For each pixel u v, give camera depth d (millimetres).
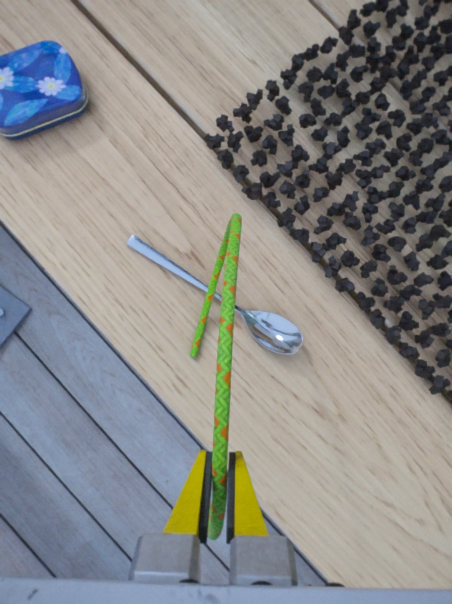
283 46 280
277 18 283
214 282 230
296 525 231
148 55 267
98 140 254
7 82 235
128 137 256
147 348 237
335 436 241
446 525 240
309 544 230
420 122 264
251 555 86
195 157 259
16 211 241
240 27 278
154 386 234
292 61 263
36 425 1016
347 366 249
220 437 112
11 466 995
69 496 999
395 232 267
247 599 70
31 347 1044
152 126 259
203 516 102
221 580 1008
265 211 259
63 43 261
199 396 236
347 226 253
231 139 247
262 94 257
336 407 244
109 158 253
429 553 237
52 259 239
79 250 241
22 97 235
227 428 113
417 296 246
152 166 255
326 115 275
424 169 263
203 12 277
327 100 277
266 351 245
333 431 242
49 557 973
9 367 1030
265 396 240
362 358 251
